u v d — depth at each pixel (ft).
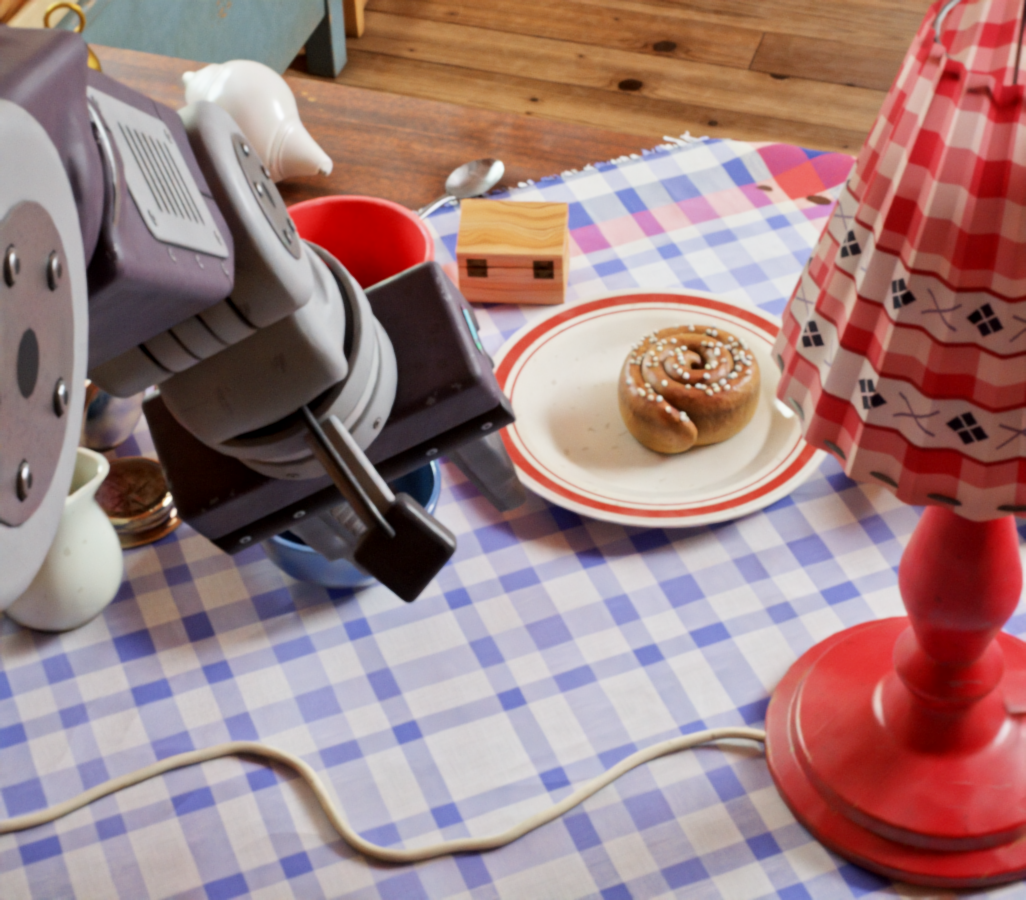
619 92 9.417
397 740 3.667
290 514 2.571
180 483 2.485
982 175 2.718
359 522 2.859
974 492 2.877
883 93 9.362
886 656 3.646
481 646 3.813
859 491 4.069
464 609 3.877
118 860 3.502
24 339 1.288
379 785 3.599
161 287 1.697
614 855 3.488
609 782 3.580
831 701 3.591
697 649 3.797
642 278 4.534
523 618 3.859
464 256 4.408
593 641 3.816
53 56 1.495
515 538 4.001
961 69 2.709
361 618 3.867
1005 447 2.850
